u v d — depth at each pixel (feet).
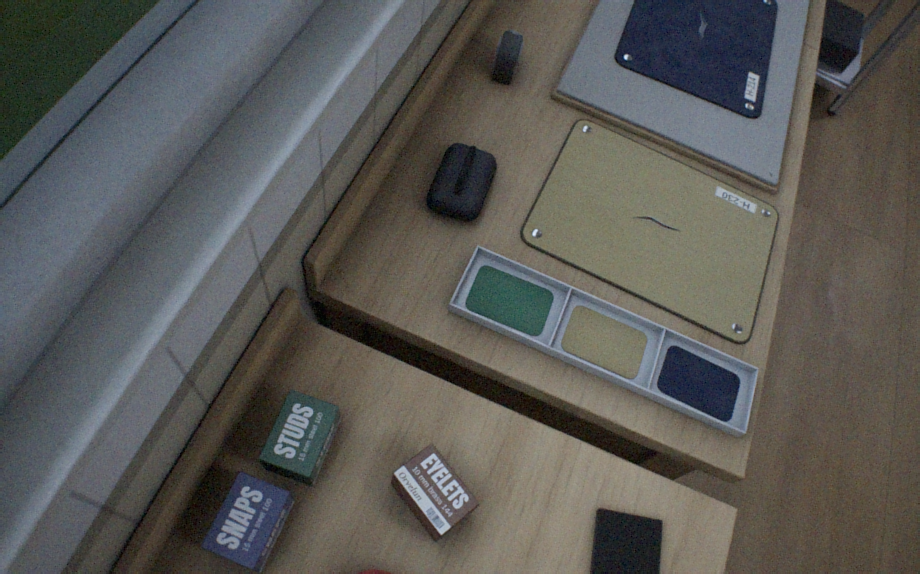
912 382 6.516
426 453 2.363
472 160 3.099
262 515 2.195
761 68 3.810
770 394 6.194
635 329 2.937
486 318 2.853
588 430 3.217
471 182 3.040
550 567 2.436
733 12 4.016
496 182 3.210
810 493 5.796
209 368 2.159
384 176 3.078
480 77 3.515
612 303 3.001
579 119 3.488
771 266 3.245
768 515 5.644
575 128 3.436
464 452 2.586
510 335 2.820
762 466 5.846
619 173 3.343
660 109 3.529
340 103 2.301
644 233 3.195
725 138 3.509
